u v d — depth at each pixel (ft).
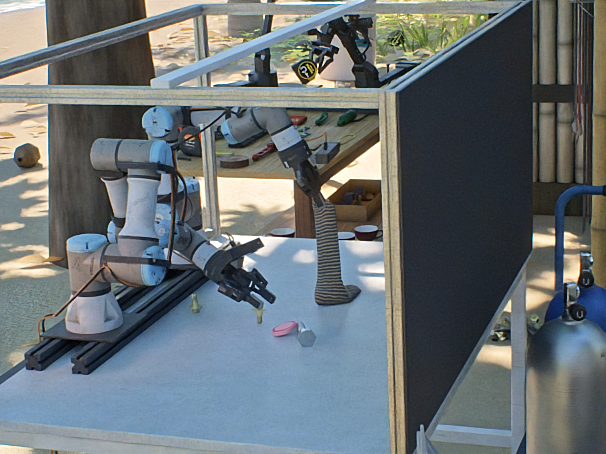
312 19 10.399
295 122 17.360
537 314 17.812
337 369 9.484
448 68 8.567
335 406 8.852
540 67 21.943
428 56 40.214
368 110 17.911
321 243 10.905
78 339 9.906
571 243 20.892
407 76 7.931
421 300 8.149
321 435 8.421
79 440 8.770
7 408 9.063
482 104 9.649
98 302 9.979
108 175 10.029
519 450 10.040
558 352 9.123
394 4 11.770
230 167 15.123
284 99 7.678
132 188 9.865
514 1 11.453
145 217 9.838
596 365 9.115
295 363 9.631
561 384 9.134
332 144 10.823
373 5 11.830
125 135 20.441
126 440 8.618
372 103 7.501
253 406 8.912
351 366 9.528
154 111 10.914
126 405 9.023
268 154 15.743
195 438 8.461
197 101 7.822
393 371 7.915
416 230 7.953
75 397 9.197
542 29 21.743
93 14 19.892
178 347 10.052
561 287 11.937
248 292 10.229
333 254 10.856
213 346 10.040
